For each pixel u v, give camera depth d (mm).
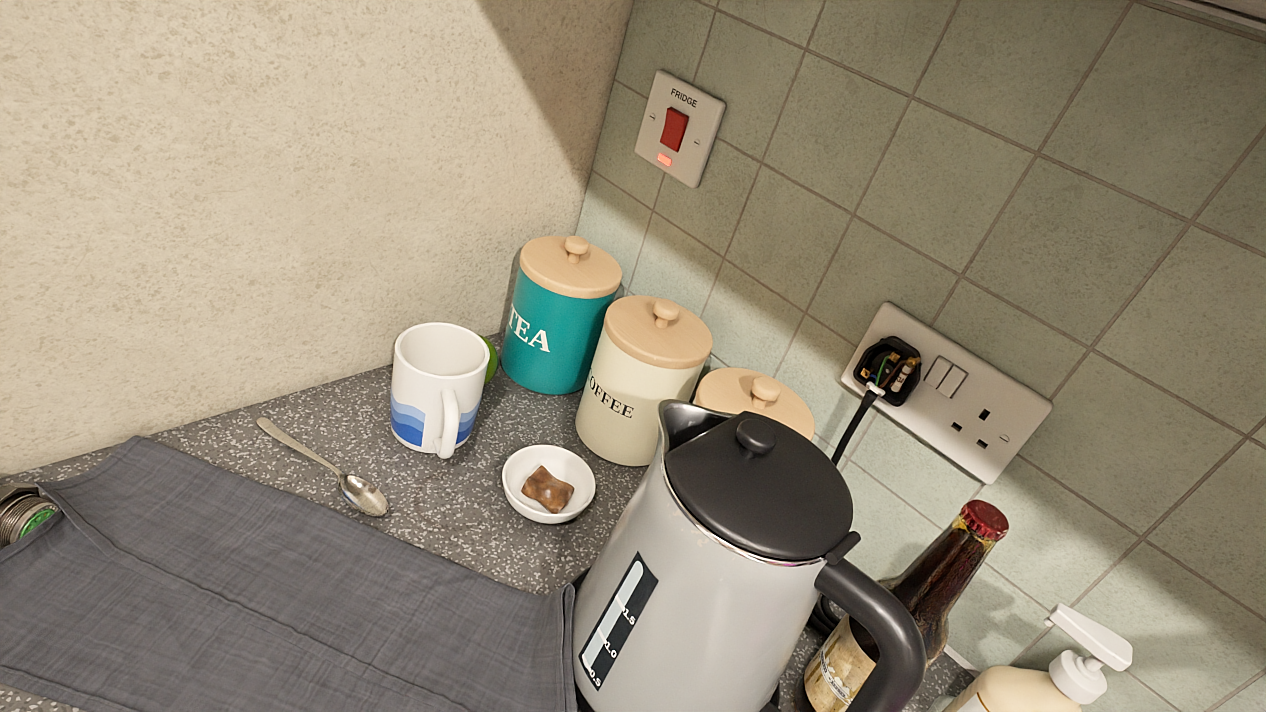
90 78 425
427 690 478
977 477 566
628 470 708
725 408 596
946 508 600
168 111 464
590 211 804
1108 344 488
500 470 662
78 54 414
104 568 489
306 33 496
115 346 528
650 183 733
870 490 646
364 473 616
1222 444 459
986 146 509
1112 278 477
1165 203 447
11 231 441
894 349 582
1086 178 472
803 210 621
